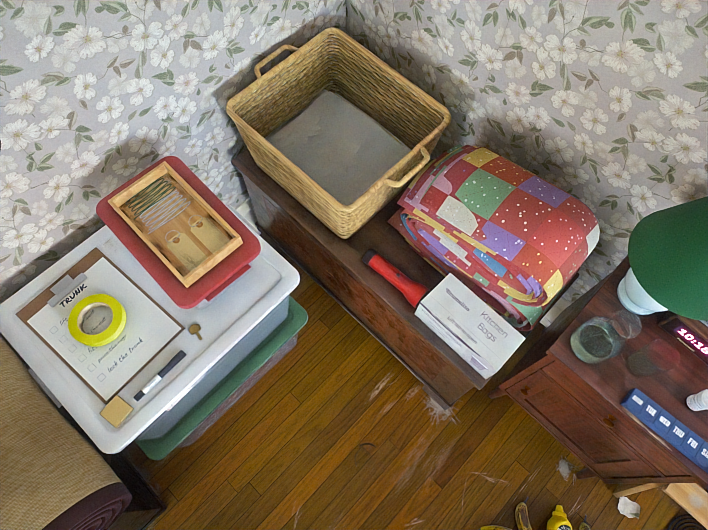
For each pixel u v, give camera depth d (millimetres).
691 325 1141
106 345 1194
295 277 1275
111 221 1175
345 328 1862
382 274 1374
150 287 1258
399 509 1636
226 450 1690
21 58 936
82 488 1009
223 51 1285
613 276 1271
